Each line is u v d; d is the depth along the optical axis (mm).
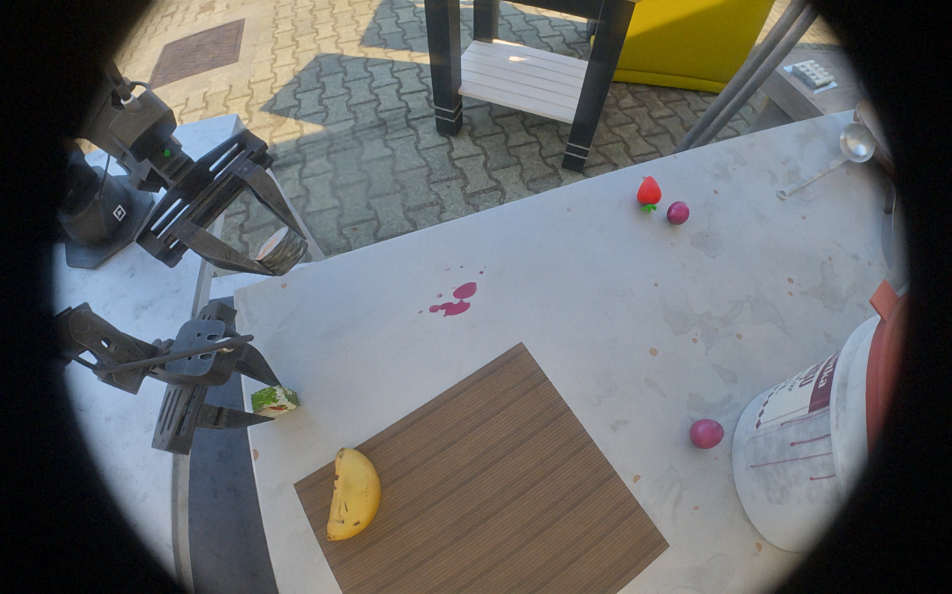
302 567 355
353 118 1880
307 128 1841
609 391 452
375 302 505
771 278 533
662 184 617
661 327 493
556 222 574
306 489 389
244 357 369
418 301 506
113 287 521
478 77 1679
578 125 1495
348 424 429
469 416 432
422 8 2467
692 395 449
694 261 544
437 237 558
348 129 1836
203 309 376
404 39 2259
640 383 457
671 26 1751
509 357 467
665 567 359
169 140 294
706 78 1976
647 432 429
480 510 385
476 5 1683
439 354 471
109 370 237
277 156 1746
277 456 408
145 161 305
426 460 408
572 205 591
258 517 766
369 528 373
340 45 2229
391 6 2489
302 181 1671
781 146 681
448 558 362
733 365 468
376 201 1613
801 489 289
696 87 2032
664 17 1716
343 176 1681
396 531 373
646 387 454
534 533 374
